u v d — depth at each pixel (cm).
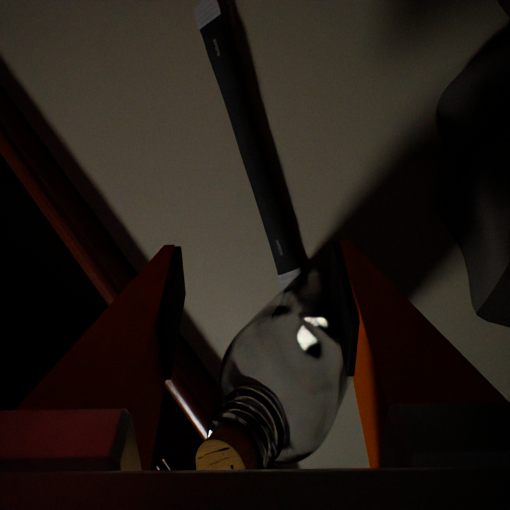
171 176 22.9
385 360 9.9
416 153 17.8
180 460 122.6
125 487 6.7
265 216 20.4
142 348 10.4
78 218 24.9
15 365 171.3
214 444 11.8
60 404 9.2
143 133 23.2
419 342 10.2
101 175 24.9
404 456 7.8
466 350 18.4
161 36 21.7
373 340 10.4
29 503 6.5
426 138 17.6
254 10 19.5
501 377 18.1
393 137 18.1
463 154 16.8
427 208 18.1
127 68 22.8
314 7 18.5
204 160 22.0
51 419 8.5
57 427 8.4
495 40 16.0
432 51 16.9
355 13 17.8
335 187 19.5
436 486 6.5
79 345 10.6
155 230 24.0
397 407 8.4
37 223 151.8
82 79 24.2
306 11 18.6
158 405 11.5
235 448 11.6
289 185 20.3
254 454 12.2
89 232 24.8
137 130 23.3
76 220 24.7
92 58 23.6
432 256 18.3
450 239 17.9
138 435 9.6
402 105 17.7
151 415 10.7
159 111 22.5
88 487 6.7
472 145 16.6
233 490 6.6
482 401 8.9
